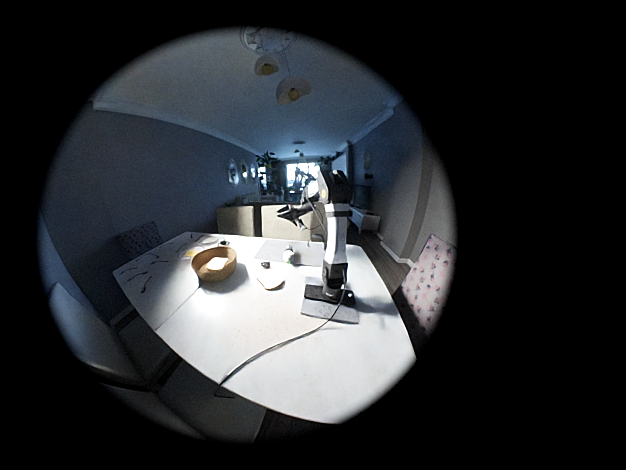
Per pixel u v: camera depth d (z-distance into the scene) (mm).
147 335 522
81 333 205
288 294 457
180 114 1504
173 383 315
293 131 2793
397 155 1094
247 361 251
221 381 203
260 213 1972
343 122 1922
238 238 1038
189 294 506
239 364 244
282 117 2050
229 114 1832
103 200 866
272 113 1894
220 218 1433
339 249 337
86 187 686
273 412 363
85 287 696
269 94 1310
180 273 658
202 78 864
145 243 1230
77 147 500
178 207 1983
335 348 234
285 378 197
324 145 3873
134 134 1085
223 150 2906
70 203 570
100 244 872
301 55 561
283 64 722
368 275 440
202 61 619
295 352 255
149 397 210
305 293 423
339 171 334
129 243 1070
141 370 335
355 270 492
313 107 1572
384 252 1550
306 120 2113
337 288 348
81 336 194
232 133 2756
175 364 660
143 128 1162
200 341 309
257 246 869
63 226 530
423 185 757
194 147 2078
